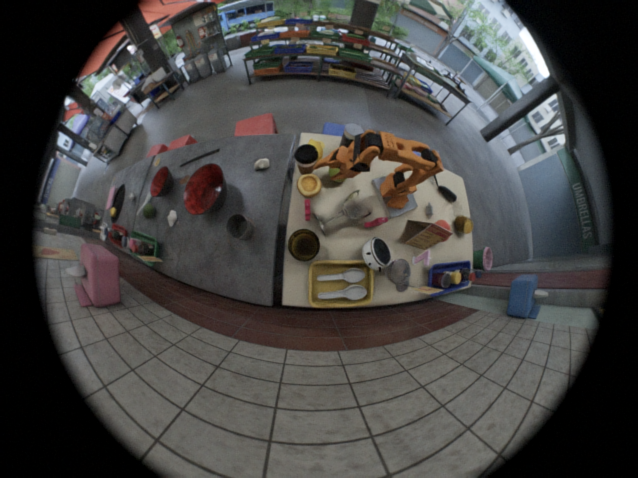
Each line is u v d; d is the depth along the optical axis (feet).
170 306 0.749
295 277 1.417
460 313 1.069
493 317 0.673
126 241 0.863
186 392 0.177
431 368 0.455
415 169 0.984
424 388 0.329
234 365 0.481
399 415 0.224
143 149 3.530
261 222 1.459
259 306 1.491
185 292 1.183
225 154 1.527
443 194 1.745
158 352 0.265
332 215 1.541
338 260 1.389
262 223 1.459
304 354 0.738
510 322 0.438
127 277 0.672
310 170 1.428
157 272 1.360
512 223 5.705
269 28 2.275
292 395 0.378
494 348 0.324
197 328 0.669
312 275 1.395
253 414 0.224
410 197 1.616
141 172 1.307
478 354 0.370
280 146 1.607
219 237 1.386
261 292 1.358
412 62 2.895
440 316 1.153
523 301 0.405
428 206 1.620
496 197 5.533
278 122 4.320
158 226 1.278
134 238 1.054
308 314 1.479
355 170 0.932
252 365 0.530
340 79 5.185
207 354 0.473
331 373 0.564
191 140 2.559
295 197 1.531
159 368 0.189
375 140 0.752
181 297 1.017
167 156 1.425
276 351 0.723
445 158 5.014
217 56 3.437
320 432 0.192
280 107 4.458
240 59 5.294
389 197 1.579
